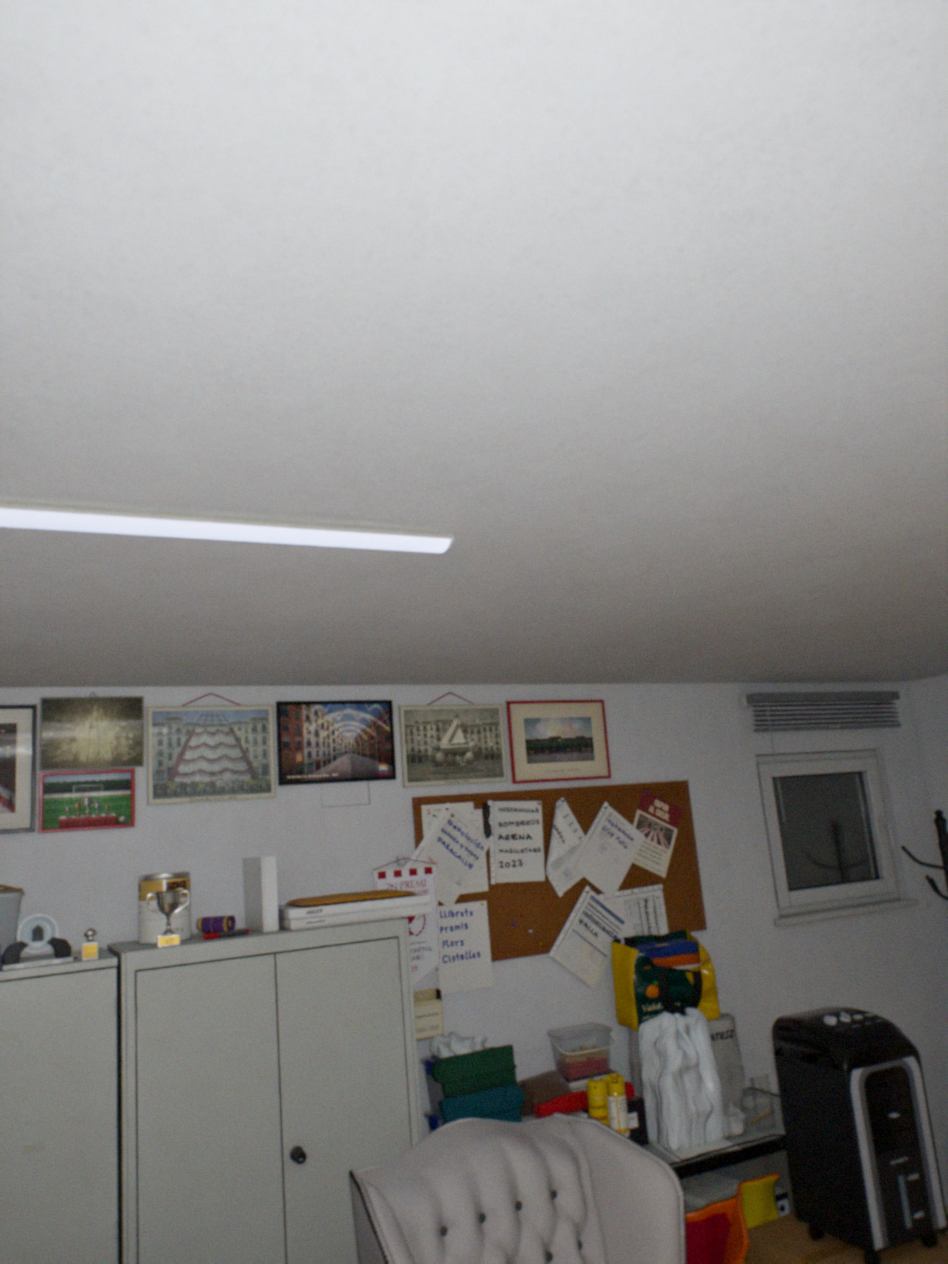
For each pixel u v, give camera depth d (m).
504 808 3.591
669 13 0.684
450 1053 3.142
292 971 2.738
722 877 3.975
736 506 1.797
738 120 0.795
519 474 1.545
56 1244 2.351
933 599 2.792
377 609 2.361
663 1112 3.131
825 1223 2.785
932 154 0.857
